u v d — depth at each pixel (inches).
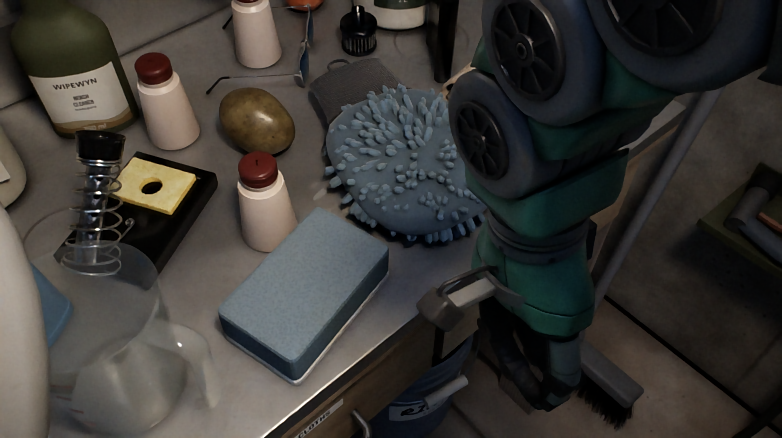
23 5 29.84
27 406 4.63
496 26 12.33
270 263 27.55
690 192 55.57
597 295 57.64
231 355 27.42
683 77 9.40
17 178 31.85
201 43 39.13
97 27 31.38
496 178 14.56
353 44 37.89
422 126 31.93
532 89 12.19
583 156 14.41
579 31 10.74
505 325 20.84
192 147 34.30
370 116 32.58
